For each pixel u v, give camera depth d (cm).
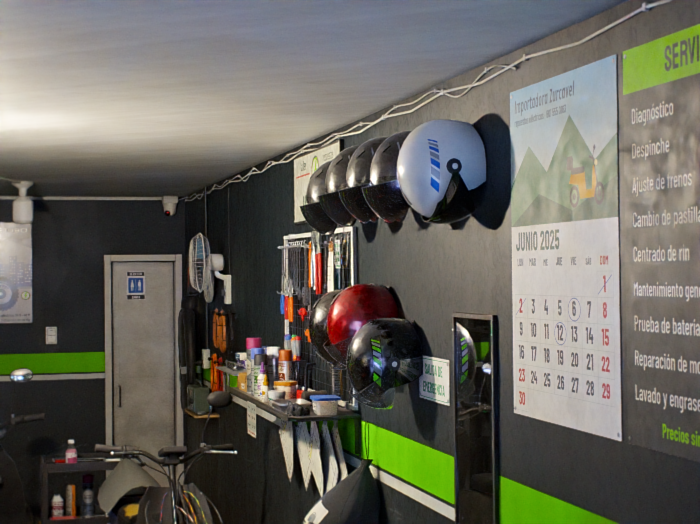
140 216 923.5
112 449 587.7
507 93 334.9
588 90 288.1
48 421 905.9
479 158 348.7
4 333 899.5
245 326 700.9
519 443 329.0
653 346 260.2
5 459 718.0
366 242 466.0
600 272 283.0
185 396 846.1
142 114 452.0
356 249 479.3
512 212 331.6
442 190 346.9
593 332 286.6
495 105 343.1
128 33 300.3
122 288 929.6
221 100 417.8
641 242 264.8
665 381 255.7
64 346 909.3
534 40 315.3
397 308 429.2
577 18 288.5
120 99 412.9
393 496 435.9
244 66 349.8
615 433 276.7
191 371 830.8
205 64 345.8
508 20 289.8
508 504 336.4
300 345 551.6
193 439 896.9
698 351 243.4
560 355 303.7
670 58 252.8
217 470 796.6
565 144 300.1
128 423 929.3
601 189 282.2
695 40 243.7
